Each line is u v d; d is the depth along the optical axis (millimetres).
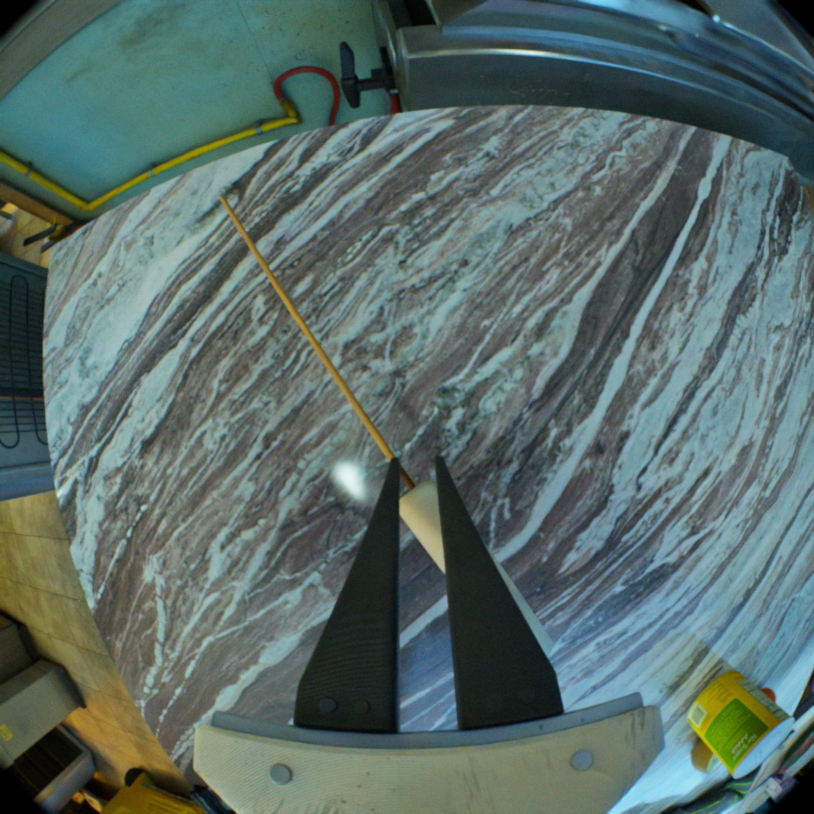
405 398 227
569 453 222
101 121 515
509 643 88
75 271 241
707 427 218
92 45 298
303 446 229
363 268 229
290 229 232
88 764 1006
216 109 651
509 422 224
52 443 239
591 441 222
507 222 226
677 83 208
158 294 235
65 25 204
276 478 229
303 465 229
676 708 212
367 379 228
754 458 215
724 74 189
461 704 75
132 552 233
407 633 224
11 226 1147
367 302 229
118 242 239
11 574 1111
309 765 56
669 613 216
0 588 1119
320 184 232
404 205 229
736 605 212
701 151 220
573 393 223
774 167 215
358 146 231
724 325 218
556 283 224
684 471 218
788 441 213
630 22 192
